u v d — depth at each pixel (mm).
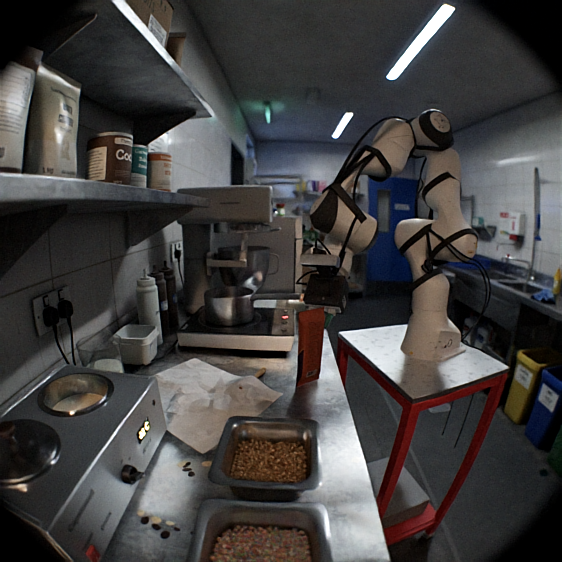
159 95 717
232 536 310
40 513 186
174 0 966
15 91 216
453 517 1021
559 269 1695
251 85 2524
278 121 3767
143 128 915
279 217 1616
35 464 244
